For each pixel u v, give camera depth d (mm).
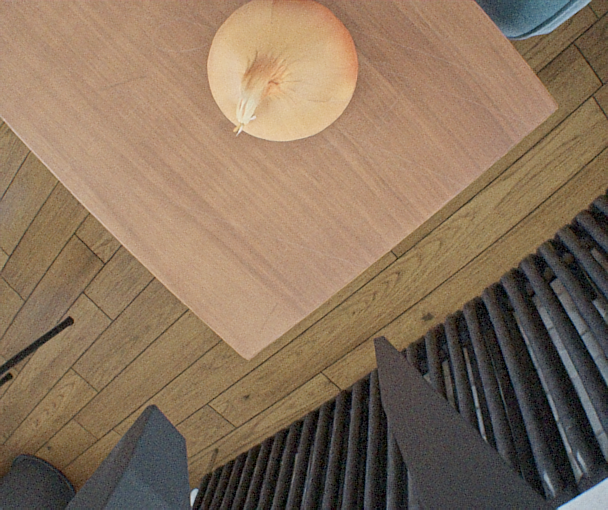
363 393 990
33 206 1196
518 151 979
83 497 61
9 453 1665
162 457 75
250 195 336
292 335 1231
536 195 1009
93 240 1208
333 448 889
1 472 1744
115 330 1310
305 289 358
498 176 1008
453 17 272
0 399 1533
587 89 899
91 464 1579
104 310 1288
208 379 1326
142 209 352
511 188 1013
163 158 334
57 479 1613
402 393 58
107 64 312
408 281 1132
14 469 1563
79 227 1200
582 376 558
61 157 344
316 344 1232
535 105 285
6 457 1683
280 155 323
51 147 342
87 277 1255
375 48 287
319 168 323
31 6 300
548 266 887
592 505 337
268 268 356
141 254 366
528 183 1002
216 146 326
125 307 1273
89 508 58
